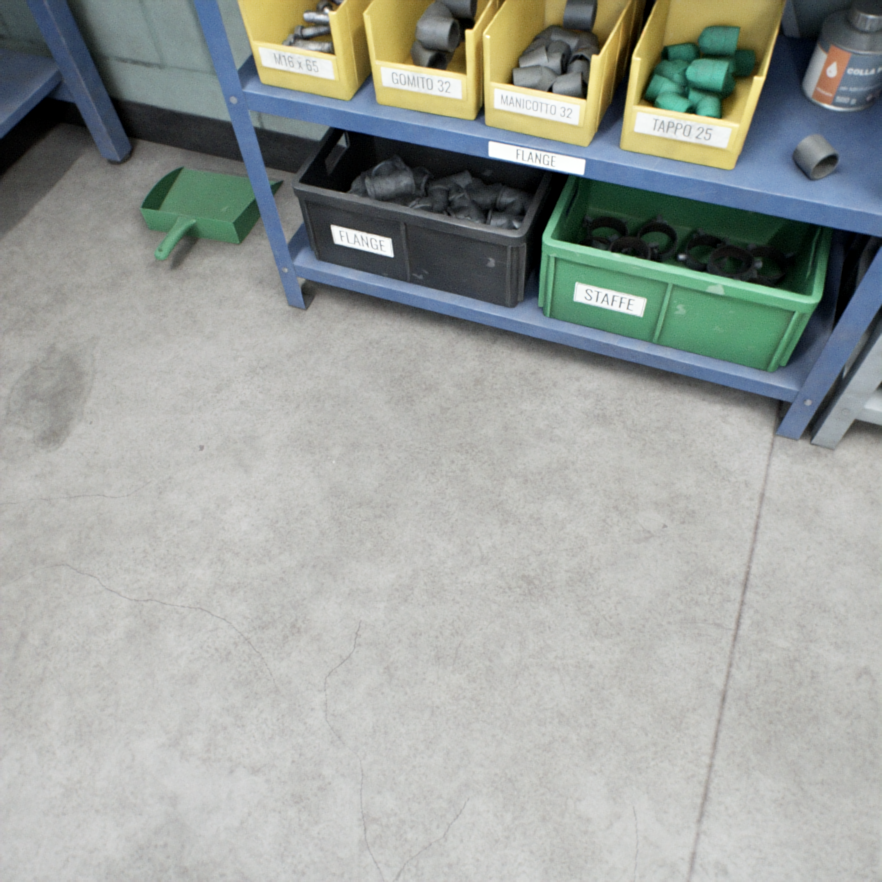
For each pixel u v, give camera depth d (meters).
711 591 1.157
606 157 0.996
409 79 1.028
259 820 1.022
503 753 1.050
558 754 1.046
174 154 1.786
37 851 1.017
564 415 1.340
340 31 1.007
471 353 1.425
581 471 1.279
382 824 1.012
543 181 1.233
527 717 1.074
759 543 1.194
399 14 1.073
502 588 1.177
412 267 1.325
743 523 1.213
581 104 0.958
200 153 1.783
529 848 0.988
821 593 1.146
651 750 1.042
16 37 1.707
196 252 1.608
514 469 1.288
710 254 1.356
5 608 1.203
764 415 1.318
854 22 0.956
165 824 1.026
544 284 1.255
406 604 1.172
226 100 1.142
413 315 1.482
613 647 1.120
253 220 1.631
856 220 0.933
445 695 1.096
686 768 1.028
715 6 1.042
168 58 1.597
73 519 1.282
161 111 1.722
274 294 1.532
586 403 1.351
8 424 1.395
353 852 0.996
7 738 1.097
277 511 1.269
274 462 1.321
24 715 1.113
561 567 1.190
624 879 0.964
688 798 1.009
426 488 1.278
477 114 1.059
